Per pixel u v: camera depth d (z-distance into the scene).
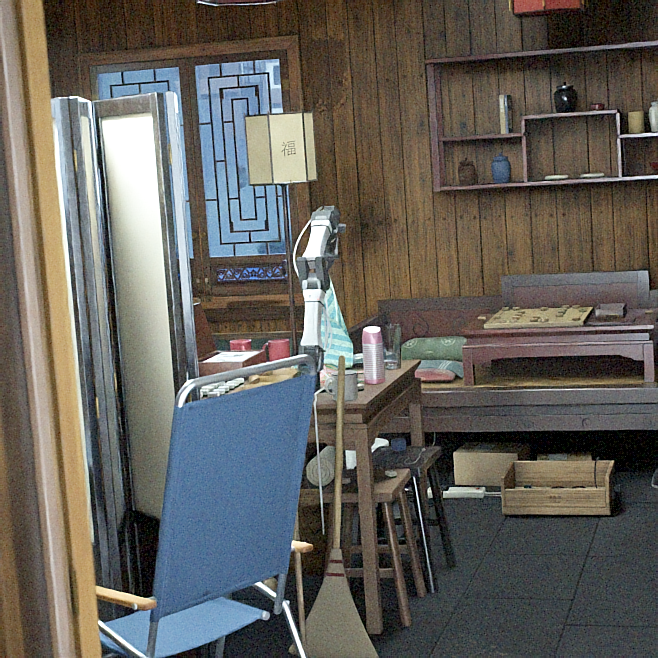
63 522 1.858
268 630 4.863
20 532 1.729
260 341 7.674
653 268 7.181
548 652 4.487
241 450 3.412
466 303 7.366
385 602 5.070
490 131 7.292
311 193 7.578
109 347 4.299
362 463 4.680
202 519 3.389
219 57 7.578
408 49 7.339
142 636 3.629
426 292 7.494
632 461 6.897
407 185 7.440
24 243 1.734
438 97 7.303
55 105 3.843
